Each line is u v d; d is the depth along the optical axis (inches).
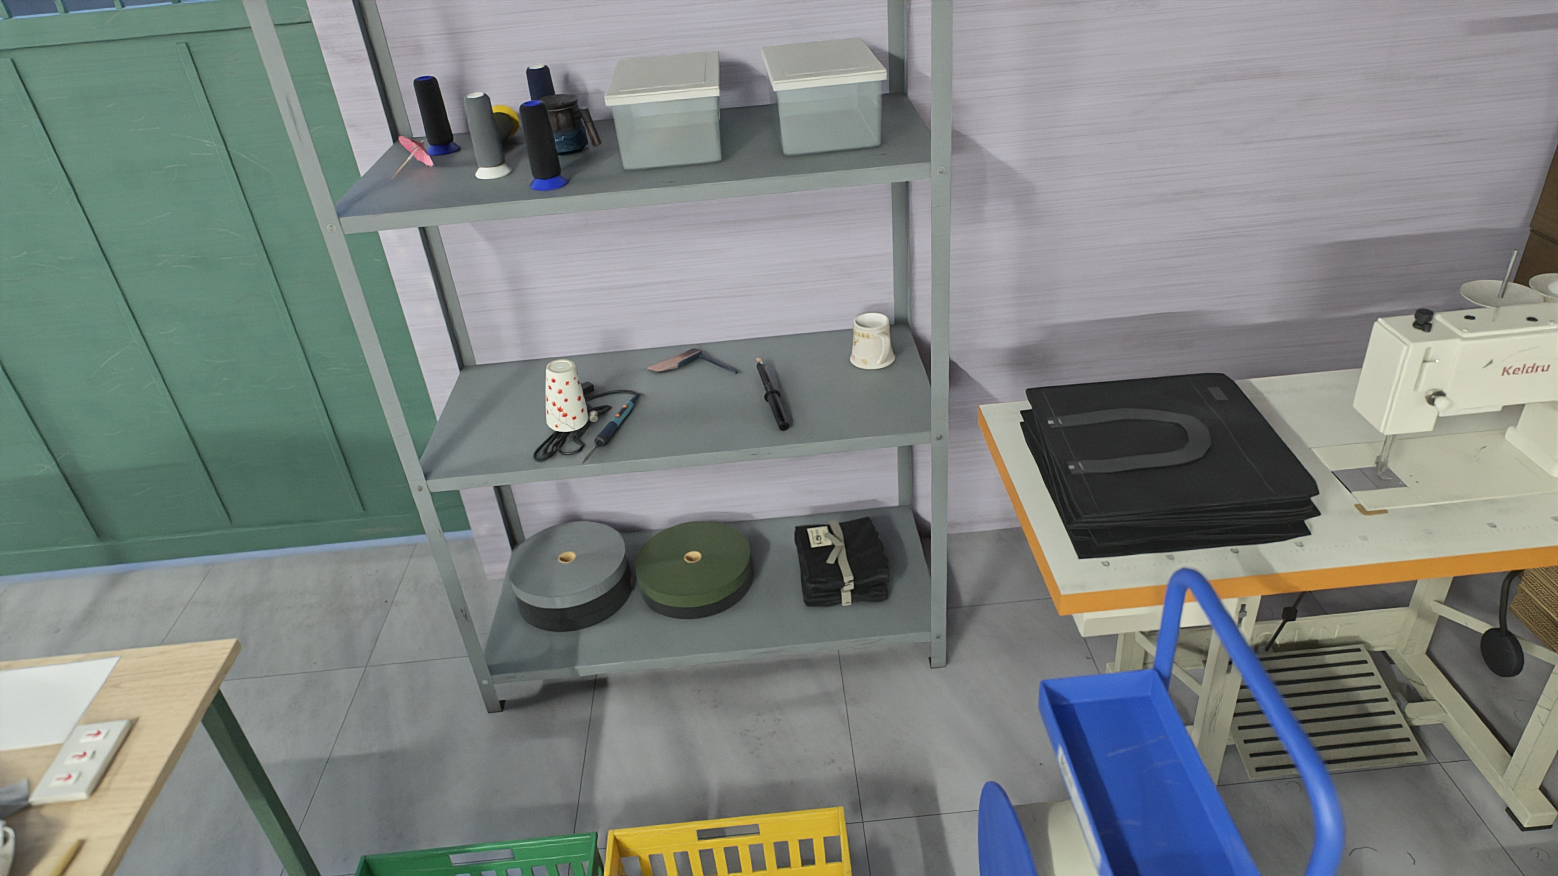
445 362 95.49
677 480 104.43
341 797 86.32
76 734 51.71
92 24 85.61
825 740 87.57
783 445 79.58
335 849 81.92
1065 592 58.04
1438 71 86.57
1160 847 46.33
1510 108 88.73
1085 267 94.38
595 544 98.84
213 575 114.20
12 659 104.65
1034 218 91.44
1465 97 87.94
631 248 90.56
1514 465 64.85
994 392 101.12
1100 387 71.51
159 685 54.97
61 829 47.26
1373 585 98.66
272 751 91.30
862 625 92.71
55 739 52.14
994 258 93.31
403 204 68.94
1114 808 48.25
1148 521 59.50
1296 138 88.97
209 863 81.70
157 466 109.99
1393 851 74.74
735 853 78.80
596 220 88.96
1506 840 74.80
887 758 85.44
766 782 84.29
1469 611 94.74
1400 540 59.65
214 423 107.58
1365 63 85.81
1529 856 73.60
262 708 95.96
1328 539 60.22
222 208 95.30
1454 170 91.51
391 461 111.53
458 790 86.01
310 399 106.76
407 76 81.52
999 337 97.79
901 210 90.16
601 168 72.53
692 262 91.65
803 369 89.93
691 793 83.92
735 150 73.79
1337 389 74.31
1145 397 69.83
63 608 111.19
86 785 48.80
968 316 96.36
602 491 104.58
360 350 104.08
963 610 100.06
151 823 85.52
